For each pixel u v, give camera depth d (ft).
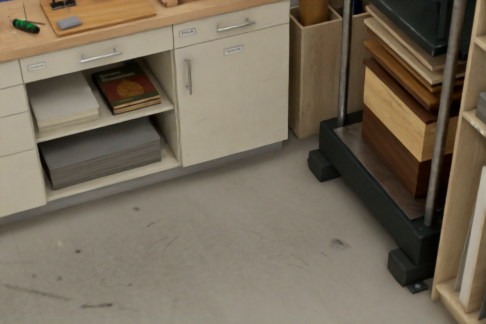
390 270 12.692
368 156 13.283
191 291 12.514
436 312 12.149
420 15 11.227
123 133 13.973
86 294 12.504
